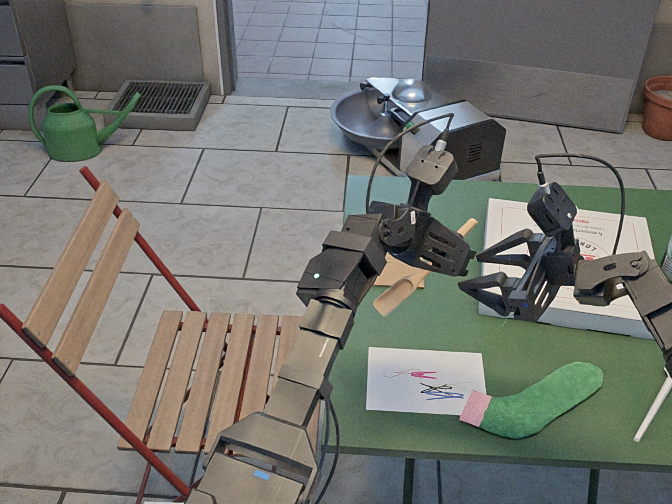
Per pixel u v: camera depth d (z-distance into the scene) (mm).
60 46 3152
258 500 628
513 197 1489
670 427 1033
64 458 1816
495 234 1322
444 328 1188
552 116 3179
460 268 848
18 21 2771
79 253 1249
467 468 1808
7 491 1741
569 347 1156
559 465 999
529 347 1156
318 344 719
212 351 1478
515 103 3188
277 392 693
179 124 3110
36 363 2067
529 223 1350
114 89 3409
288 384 697
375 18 4201
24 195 2739
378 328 1186
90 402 1182
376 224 779
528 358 1137
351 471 1798
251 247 2503
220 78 3354
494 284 847
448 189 1510
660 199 1490
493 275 858
